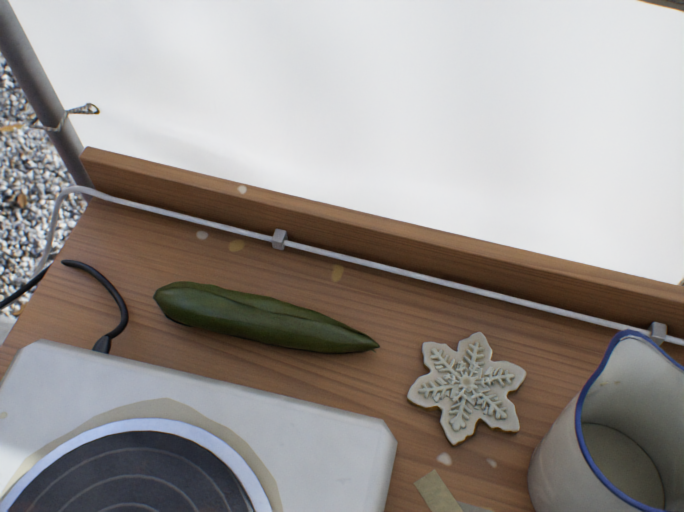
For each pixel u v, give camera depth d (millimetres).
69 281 576
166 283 571
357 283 565
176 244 592
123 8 552
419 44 504
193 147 687
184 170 570
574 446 378
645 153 516
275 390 519
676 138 495
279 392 518
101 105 654
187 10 540
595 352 526
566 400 507
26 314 561
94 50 596
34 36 598
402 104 554
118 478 410
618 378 426
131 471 412
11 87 1837
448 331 539
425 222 697
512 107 534
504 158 576
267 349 537
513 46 491
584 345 530
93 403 449
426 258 543
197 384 456
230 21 534
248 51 552
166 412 444
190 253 586
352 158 620
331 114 581
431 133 570
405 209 691
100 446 421
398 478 482
